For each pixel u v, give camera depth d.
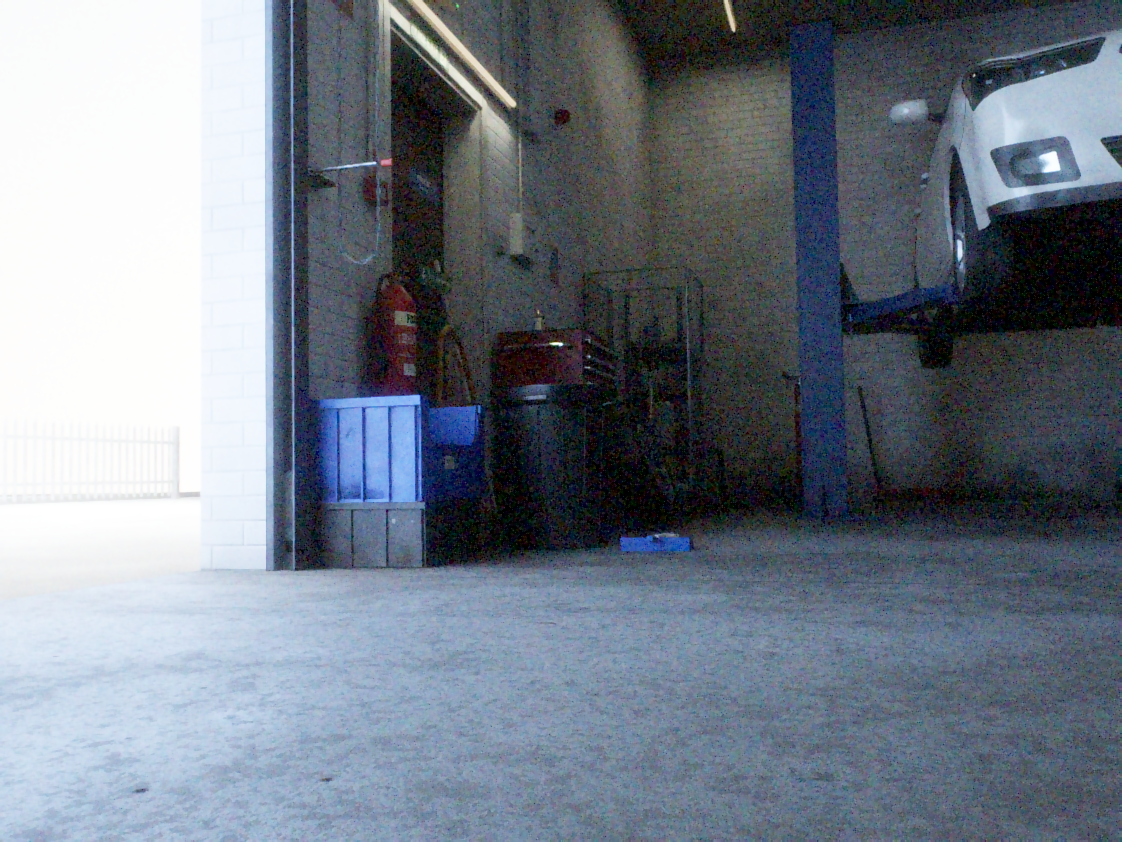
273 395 2.963
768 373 8.663
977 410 8.159
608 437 3.700
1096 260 4.520
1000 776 0.864
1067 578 2.382
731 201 8.824
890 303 5.151
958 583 2.318
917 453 8.279
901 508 6.810
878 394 8.390
